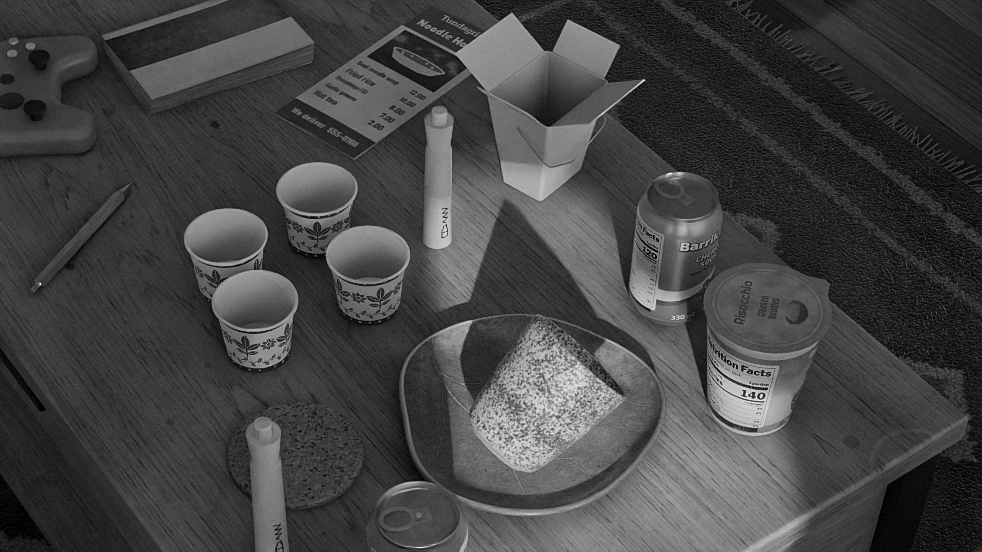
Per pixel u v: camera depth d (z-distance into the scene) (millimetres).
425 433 1413
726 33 2523
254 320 1494
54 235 1569
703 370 1482
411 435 1402
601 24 2528
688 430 1437
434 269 1554
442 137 1492
